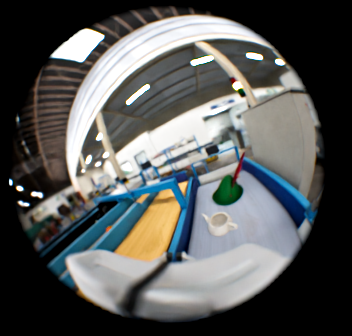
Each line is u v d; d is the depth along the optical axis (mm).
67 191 12116
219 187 513
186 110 7211
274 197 195
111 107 3865
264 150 333
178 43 992
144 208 581
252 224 199
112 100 3274
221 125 6551
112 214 560
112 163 3502
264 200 242
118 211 624
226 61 903
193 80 4090
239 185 488
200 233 338
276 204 158
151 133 4645
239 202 370
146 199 639
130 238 335
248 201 327
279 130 147
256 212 232
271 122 185
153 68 2416
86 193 10007
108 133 6591
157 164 5041
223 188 472
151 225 408
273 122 170
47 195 5797
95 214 673
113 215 563
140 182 1026
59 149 7232
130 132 8994
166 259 73
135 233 371
